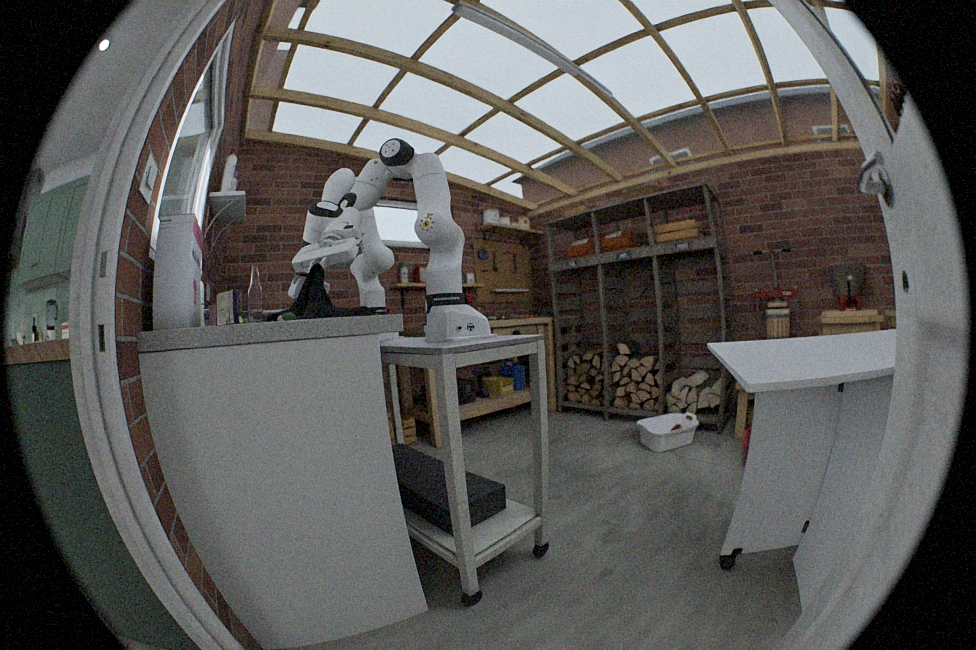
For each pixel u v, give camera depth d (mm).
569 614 688
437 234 916
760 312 1873
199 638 196
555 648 550
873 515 105
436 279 981
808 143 1232
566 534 1151
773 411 641
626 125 1997
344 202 991
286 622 469
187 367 449
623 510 1252
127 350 313
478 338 983
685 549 855
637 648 472
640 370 2448
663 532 1008
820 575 279
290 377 597
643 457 1775
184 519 381
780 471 609
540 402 998
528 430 2589
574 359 2964
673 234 2098
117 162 209
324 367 646
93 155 681
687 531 961
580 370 2926
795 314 1625
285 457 573
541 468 1003
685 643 420
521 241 3649
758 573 549
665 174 2375
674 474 1470
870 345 409
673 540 935
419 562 1013
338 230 851
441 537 897
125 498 211
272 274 2080
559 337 2984
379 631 619
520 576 916
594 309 3131
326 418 641
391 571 693
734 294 2044
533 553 1015
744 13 540
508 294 3479
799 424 587
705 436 1857
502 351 887
